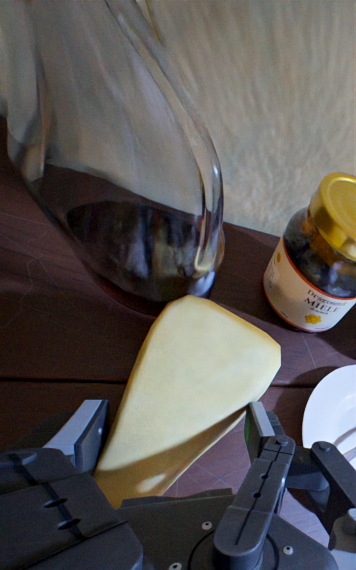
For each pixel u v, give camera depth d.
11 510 0.079
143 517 0.086
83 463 0.110
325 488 0.143
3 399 0.156
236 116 0.207
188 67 0.194
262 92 0.200
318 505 0.133
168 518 0.088
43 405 0.159
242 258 0.247
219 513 0.094
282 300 0.225
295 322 0.238
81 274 0.185
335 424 0.235
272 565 0.083
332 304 0.217
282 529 0.094
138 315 0.193
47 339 0.168
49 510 0.079
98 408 0.127
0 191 0.187
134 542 0.071
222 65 0.193
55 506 0.079
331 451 0.137
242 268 0.244
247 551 0.075
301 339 0.252
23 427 0.155
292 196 0.263
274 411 0.220
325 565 0.087
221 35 0.187
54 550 0.071
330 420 0.231
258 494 0.098
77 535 0.073
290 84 0.198
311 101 0.205
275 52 0.190
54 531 0.074
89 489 0.084
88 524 0.076
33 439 0.112
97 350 0.176
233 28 0.186
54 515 0.077
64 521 0.076
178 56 0.192
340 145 0.229
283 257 0.203
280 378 0.231
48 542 0.072
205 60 0.192
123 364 0.180
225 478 0.190
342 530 0.108
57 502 0.081
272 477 0.105
